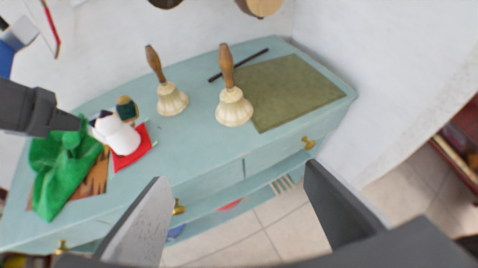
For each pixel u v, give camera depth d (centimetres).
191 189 33.2
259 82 43.4
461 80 19.6
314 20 51.7
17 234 19.5
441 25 19.7
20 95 10.2
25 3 18.9
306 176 8.8
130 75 49.1
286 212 91.0
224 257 77.8
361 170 57.3
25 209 23.1
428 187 83.9
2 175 39.8
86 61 38.7
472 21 14.4
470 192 71.8
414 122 32.9
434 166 92.3
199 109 39.2
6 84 8.8
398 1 25.5
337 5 40.9
